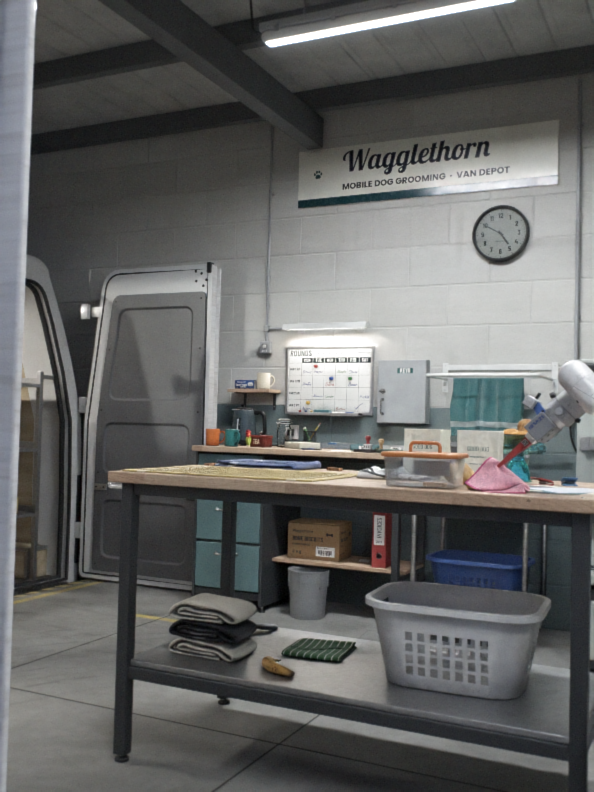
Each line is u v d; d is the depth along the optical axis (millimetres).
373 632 4214
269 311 5177
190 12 3764
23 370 5617
